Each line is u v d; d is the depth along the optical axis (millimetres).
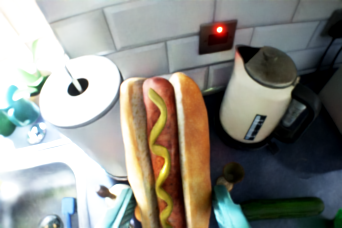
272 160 518
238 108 429
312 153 517
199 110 139
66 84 312
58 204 641
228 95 452
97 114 280
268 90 358
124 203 143
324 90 561
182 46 450
